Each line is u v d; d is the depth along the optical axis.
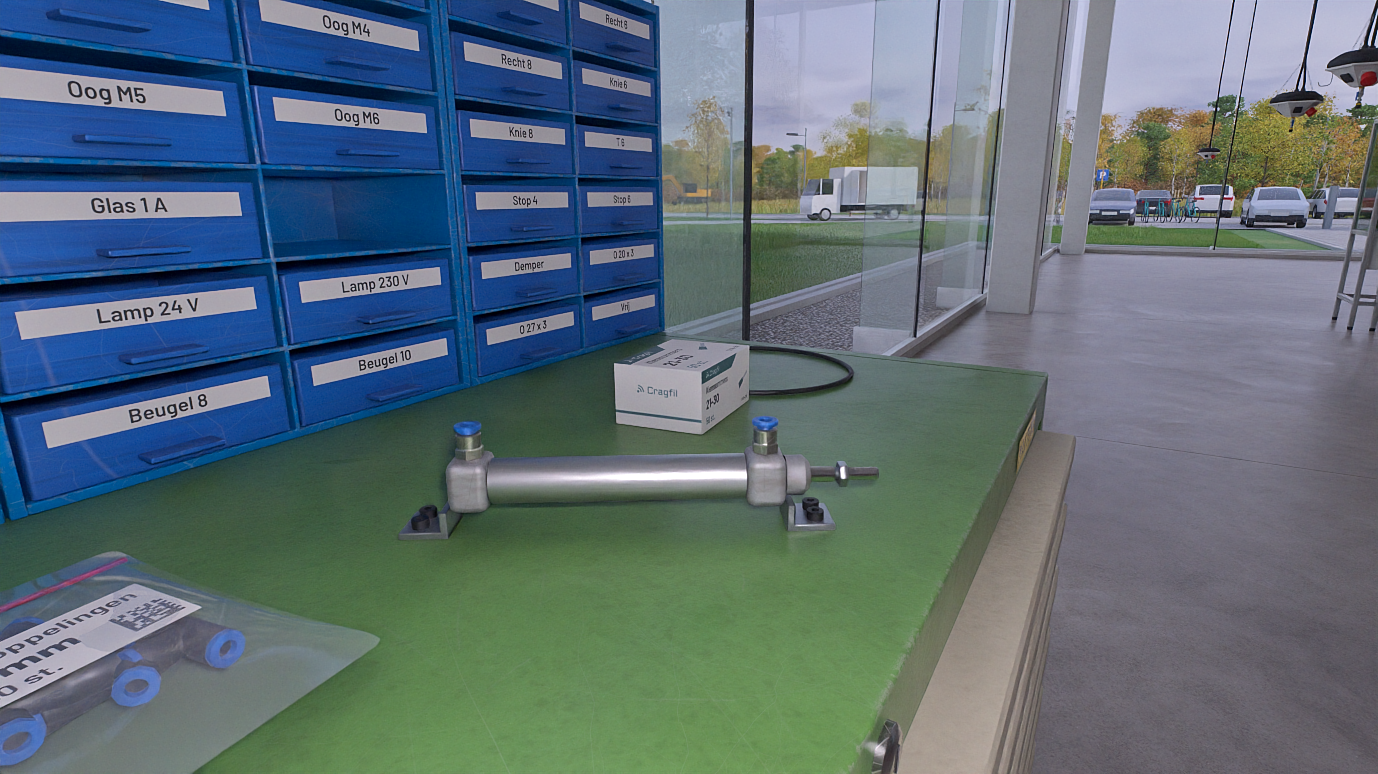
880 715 0.232
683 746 0.217
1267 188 27.740
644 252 0.825
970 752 0.278
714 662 0.256
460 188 0.590
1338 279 10.706
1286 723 1.772
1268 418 4.158
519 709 0.233
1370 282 10.333
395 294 0.550
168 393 0.426
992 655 0.336
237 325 0.455
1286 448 3.671
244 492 0.405
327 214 0.651
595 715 0.230
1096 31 14.328
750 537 0.349
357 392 0.533
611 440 0.488
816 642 0.267
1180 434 3.892
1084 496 3.104
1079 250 15.306
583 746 0.217
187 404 0.435
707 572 0.317
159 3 0.399
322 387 0.509
